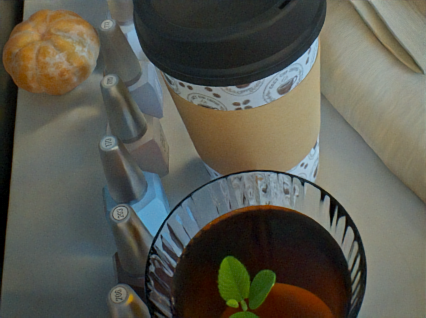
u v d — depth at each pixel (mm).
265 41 350
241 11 365
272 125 397
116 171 421
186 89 383
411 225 449
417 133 461
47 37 526
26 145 523
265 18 348
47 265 466
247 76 360
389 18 501
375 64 495
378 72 491
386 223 451
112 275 456
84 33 531
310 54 386
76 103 539
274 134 404
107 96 442
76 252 469
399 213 454
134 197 436
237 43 347
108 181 430
